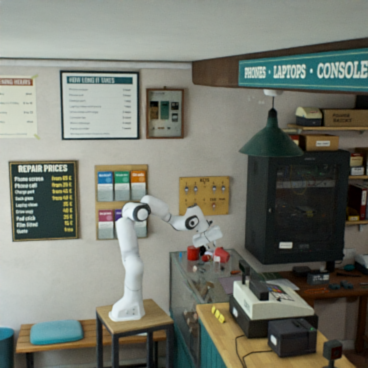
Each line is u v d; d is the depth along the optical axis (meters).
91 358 4.211
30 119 3.782
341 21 1.213
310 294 3.917
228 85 3.061
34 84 3.744
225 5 0.979
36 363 4.128
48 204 3.902
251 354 2.618
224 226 4.229
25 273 3.981
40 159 3.849
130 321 3.380
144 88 3.903
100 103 3.846
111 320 3.391
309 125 3.916
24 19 1.264
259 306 2.760
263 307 2.765
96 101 3.838
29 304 4.031
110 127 3.892
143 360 4.291
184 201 4.108
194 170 4.094
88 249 4.043
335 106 4.228
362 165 4.192
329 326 4.594
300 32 1.502
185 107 3.990
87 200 3.972
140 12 1.100
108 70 3.828
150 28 1.445
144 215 3.304
